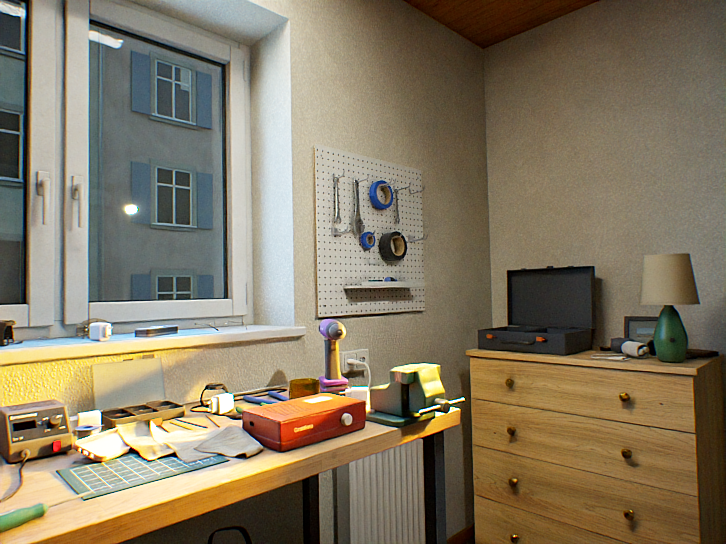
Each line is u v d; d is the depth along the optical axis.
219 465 0.875
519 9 2.269
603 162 2.193
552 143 2.362
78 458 0.928
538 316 2.319
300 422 0.966
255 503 1.550
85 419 1.087
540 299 2.316
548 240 2.370
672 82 2.003
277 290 1.759
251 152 1.895
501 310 2.545
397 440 1.090
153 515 0.715
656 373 1.631
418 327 2.153
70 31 1.448
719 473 1.766
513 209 2.504
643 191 2.076
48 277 1.382
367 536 1.752
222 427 1.052
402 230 2.073
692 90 1.953
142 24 1.598
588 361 1.778
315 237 1.769
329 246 1.784
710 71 1.910
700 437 1.587
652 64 2.056
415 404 1.100
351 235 1.864
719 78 1.889
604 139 2.191
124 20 1.558
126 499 0.735
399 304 2.039
